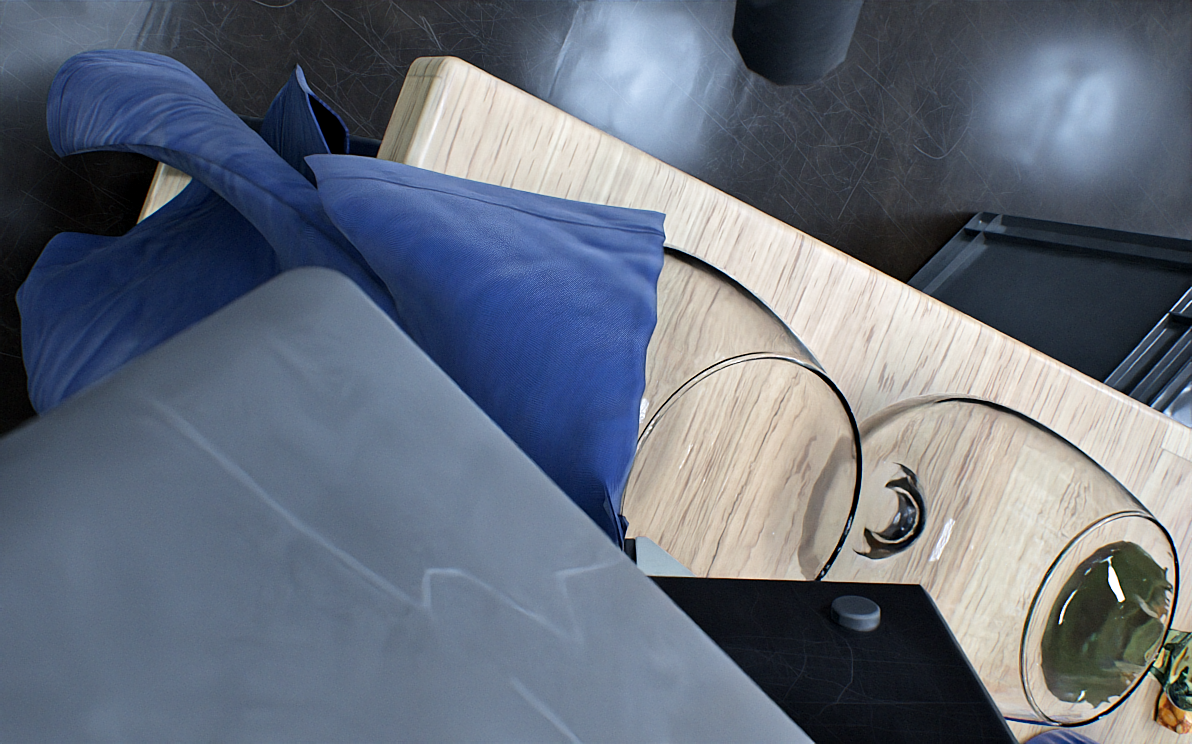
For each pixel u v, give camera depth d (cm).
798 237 33.8
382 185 25.2
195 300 39.6
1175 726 48.4
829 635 13.3
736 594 14.3
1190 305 114.9
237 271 38.3
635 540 19.7
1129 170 160.3
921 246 144.3
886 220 140.4
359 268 25.9
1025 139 148.9
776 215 132.1
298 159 36.2
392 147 28.8
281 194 29.5
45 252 51.6
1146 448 44.6
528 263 22.9
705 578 14.7
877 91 135.0
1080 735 45.8
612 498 19.6
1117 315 119.6
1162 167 163.6
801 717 11.5
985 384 39.2
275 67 101.4
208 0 97.5
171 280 42.9
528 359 21.2
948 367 38.1
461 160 28.1
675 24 119.8
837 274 34.8
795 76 5.6
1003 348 39.2
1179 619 48.6
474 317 22.0
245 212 31.3
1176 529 46.9
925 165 141.5
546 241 24.1
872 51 133.3
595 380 20.6
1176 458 45.7
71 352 43.1
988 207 148.5
